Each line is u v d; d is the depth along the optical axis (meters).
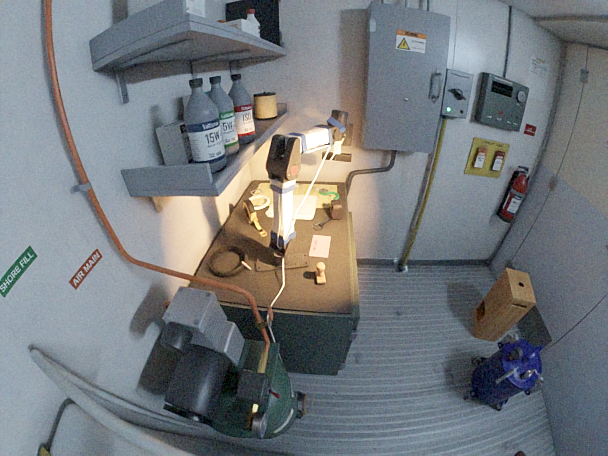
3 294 0.137
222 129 0.579
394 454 0.739
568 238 0.863
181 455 0.124
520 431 0.615
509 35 0.713
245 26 0.532
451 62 0.917
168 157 0.586
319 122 1.227
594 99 0.523
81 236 0.340
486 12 0.683
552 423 0.529
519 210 1.373
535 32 0.640
